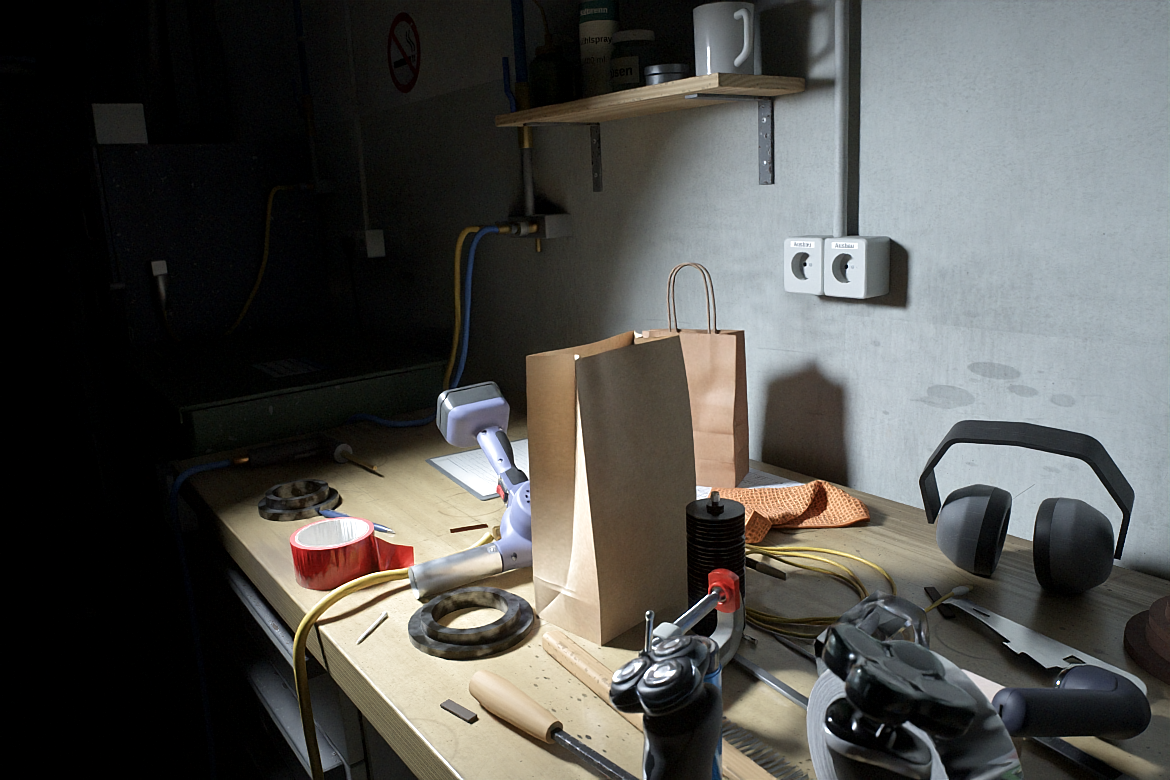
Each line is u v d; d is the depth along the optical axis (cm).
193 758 195.8
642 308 149.2
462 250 198.3
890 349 110.0
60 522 353.8
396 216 224.2
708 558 76.8
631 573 79.7
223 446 160.4
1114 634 74.3
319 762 86.6
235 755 196.4
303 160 255.5
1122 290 86.0
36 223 665.6
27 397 611.3
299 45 244.4
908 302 106.6
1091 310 88.9
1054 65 87.4
